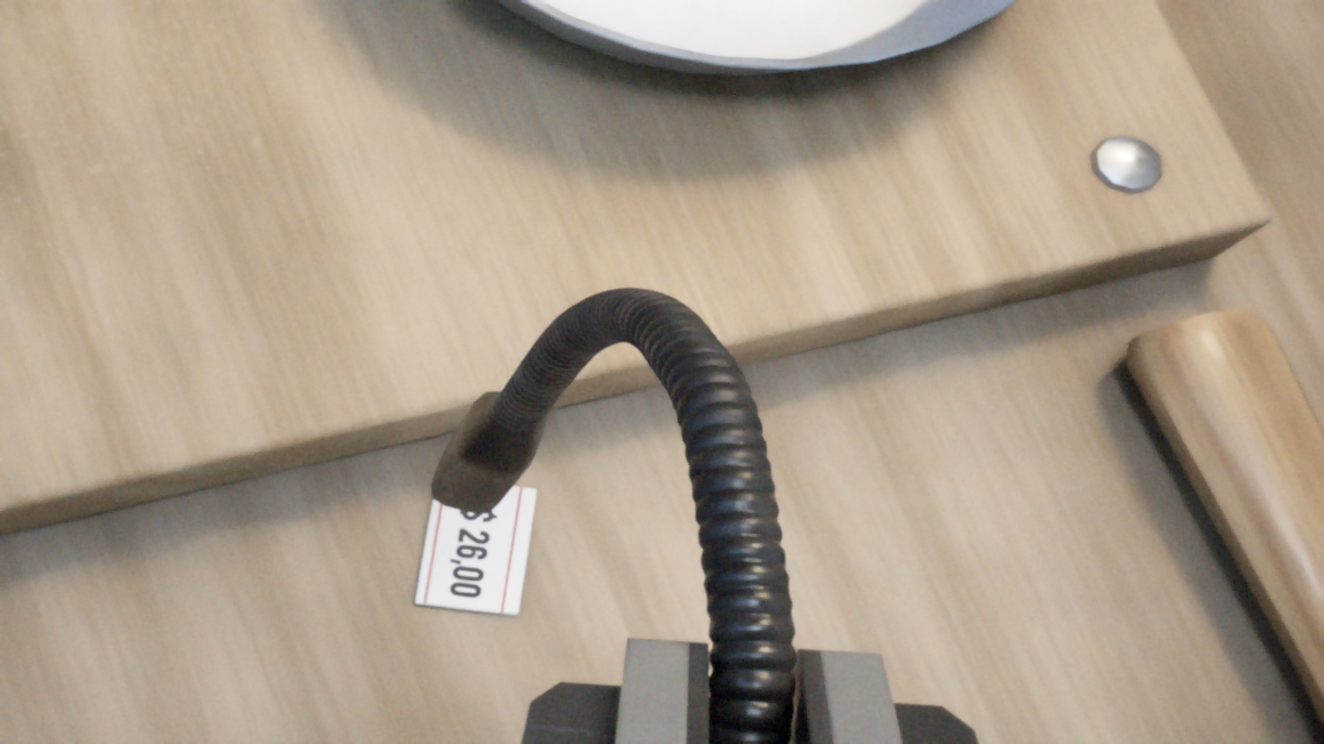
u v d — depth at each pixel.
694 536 0.481
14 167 0.449
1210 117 0.516
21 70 0.458
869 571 0.486
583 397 0.479
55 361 0.435
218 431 0.437
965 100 0.503
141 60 0.464
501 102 0.478
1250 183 0.511
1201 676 0.494
